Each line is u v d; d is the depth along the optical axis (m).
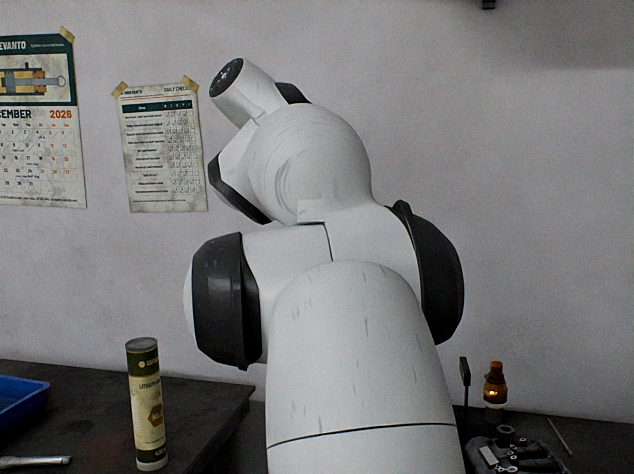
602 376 1.209
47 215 1.500
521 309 1.225
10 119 1.466
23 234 1.534
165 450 1.060
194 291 0.412
